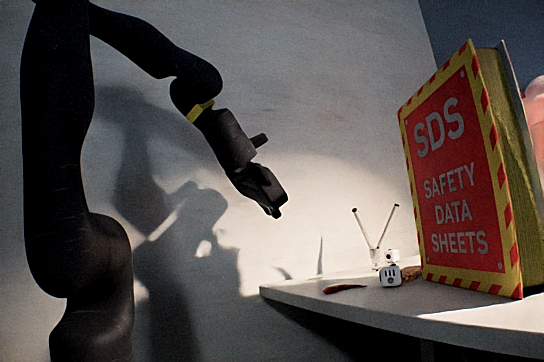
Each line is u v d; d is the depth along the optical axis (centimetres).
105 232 33.6
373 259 77.4
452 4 261.7
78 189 31.8
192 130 83.5
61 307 62.8
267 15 100.8
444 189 47.8
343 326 89.1
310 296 56.3
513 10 267.4
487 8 266.2
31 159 31.7
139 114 78.7
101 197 71.3
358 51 113.5
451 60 42.1
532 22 285.6
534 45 331.3
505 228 34.5
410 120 57.1
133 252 71.8
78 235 30.2
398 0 131.1
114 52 78.9
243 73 92.9
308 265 88.7
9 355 55.7
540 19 279.6
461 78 40.5
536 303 29.5
